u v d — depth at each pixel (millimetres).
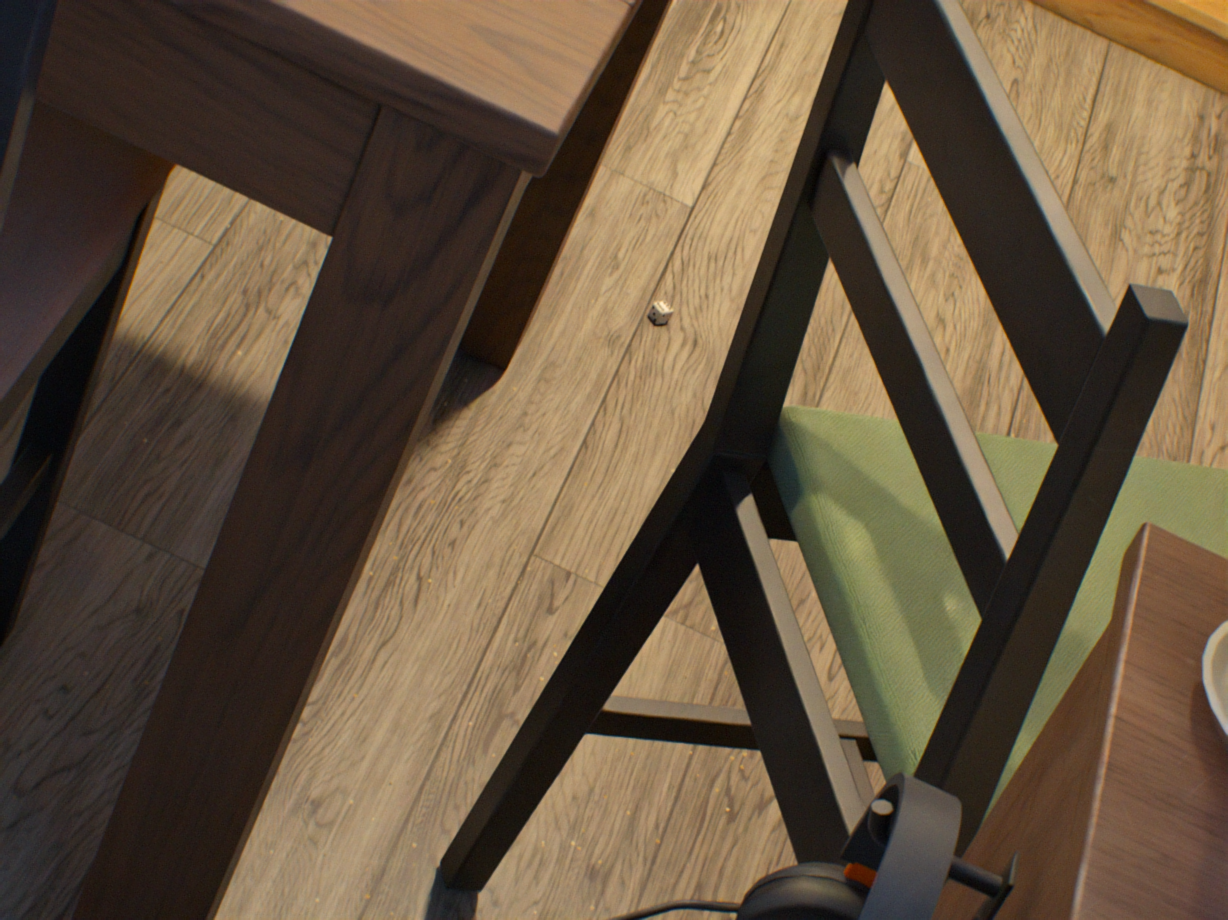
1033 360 1567
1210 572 1439
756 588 1938
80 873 2120
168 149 1664
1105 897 1236
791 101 3290
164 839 1938
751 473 2015
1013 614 1573
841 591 1903
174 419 2518
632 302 2893
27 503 2163
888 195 3218
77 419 2115
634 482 2686
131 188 1926
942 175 1679
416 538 2520
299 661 1834
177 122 1654
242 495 1777
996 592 1592
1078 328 1519
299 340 1709
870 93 1824
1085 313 1511
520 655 2460
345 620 2413
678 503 2023
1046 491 1542
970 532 1637
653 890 2317
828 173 1840
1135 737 1322
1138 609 1394
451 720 2373
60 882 2107
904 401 1725
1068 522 1532
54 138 1931
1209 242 3403
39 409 2114
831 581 1915
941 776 1648
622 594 2070
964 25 1679
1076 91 3556
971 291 3137
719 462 2001
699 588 2609
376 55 1588
